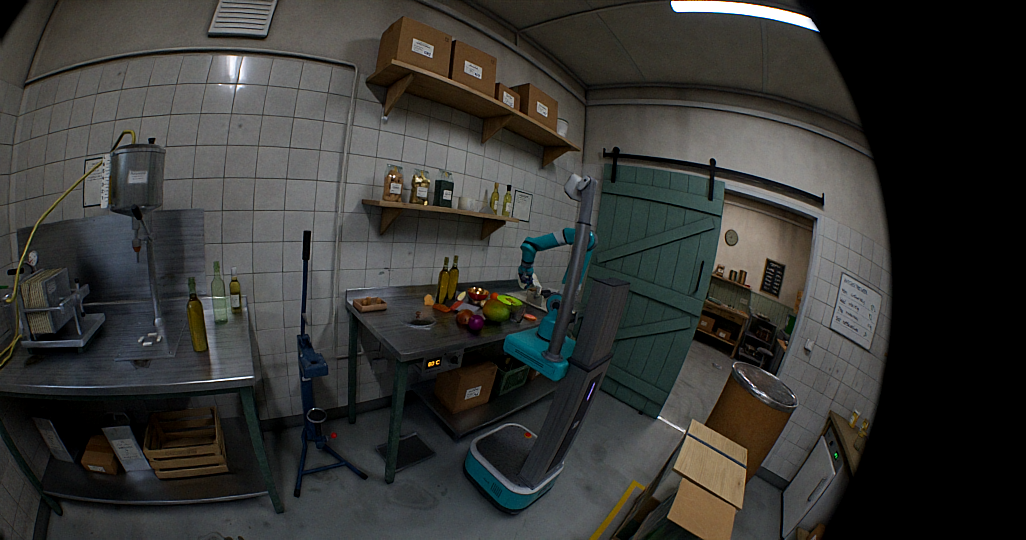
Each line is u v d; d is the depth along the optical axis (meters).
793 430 0.645
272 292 1.398
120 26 0.489
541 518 1.148
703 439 0.799
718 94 1.099
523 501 1.125
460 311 1.470
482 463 1.306
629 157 1.984
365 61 1.248
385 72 1.147
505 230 2.123
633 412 2.009
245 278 1.304
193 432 1.139
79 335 0.642
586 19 1.189
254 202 1.224
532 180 2.133
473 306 1.689
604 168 2.225
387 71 1.134
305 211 1.370
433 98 1.457
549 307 1.164
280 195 1.280
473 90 1.288
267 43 0.972
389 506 1.229
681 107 1.453
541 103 1.589
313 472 1.354
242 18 0.825
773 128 0.743
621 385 2.194
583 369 0.954
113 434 0.719
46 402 0.654
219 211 1.147
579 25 1.288
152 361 0.734
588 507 1.169
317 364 1.210
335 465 1.423
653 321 1.948
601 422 1.920
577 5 1.079
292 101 1.151
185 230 1.077
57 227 0.653
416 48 1.095
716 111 1.177
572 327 2.729
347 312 1.657
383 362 1.833
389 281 1.741
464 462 1.477
